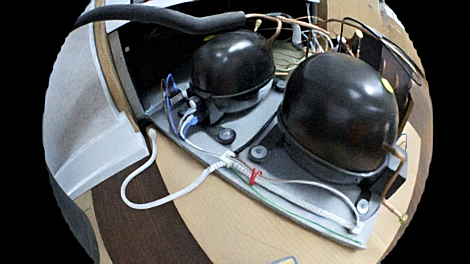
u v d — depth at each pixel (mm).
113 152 288
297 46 441
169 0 248
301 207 225
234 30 290
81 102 198
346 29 584
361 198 201
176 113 396
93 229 184
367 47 214
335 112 150
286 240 203
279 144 295
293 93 191
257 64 287
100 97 226
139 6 146
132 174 291
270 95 419
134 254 177
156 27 617
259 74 300
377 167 155
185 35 883
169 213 246
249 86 298
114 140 277
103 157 275
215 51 261
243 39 270
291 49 625
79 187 236
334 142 162
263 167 282
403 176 135
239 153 305
